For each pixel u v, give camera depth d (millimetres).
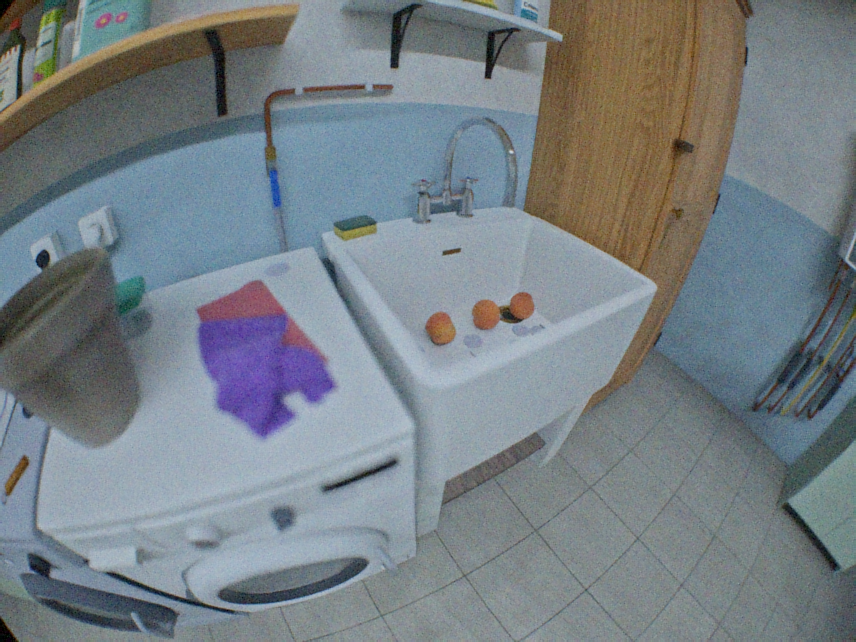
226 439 311
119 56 185
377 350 552
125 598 239
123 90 311
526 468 1177
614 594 730
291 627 610
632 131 645
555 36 599
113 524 187
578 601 731
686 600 635
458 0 457
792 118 657
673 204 687
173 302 516
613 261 751
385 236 762
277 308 519
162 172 474
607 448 1246
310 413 360
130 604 239
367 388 400
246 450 305
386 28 540
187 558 295
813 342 869
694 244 986
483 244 912
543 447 1119
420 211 821
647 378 1601
